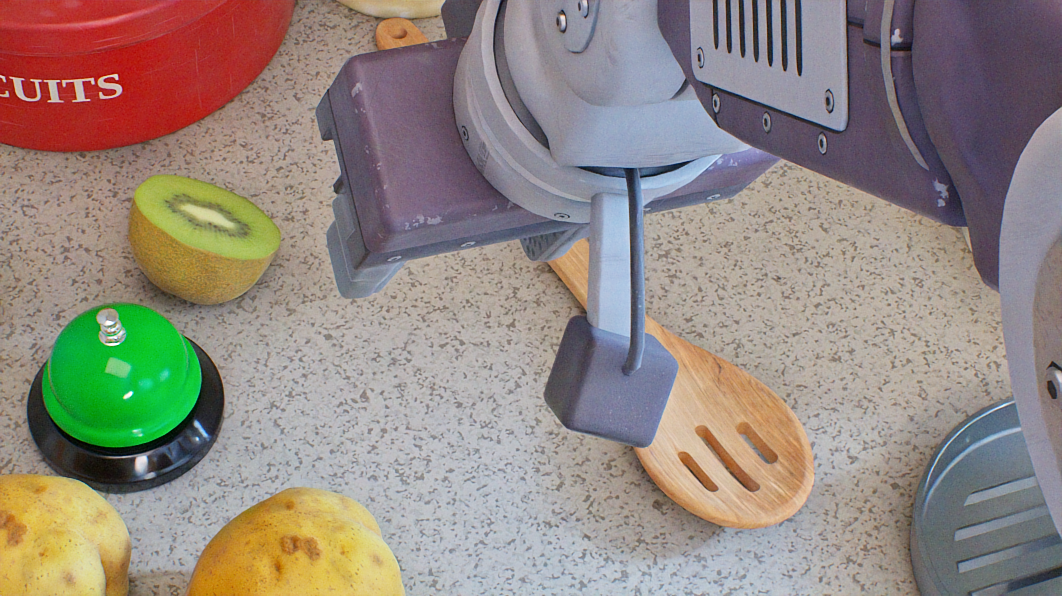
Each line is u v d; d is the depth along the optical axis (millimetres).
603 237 649
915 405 1015
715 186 725
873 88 432
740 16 502
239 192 1077
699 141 629
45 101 1063
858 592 963
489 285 1049
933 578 942
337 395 1016
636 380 643
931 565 945
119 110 1072
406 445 1002
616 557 972
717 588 964
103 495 986
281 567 886
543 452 1000
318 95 1110
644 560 971
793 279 1052
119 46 1041
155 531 977
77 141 1082
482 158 678
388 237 686
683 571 969
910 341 1034
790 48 480
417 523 981
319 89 1112
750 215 1072
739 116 511
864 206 1075
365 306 1042
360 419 1009
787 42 481
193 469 994
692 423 999
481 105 653
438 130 686
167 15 1040
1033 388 379
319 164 1086
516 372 1023
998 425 998
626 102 576
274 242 1029
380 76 686
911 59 421
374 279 798
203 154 1089
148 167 1085
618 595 962
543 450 1001
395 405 1013
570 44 581
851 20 454
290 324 1036
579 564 970
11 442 1001
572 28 578
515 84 638
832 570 969
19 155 1089
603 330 649
